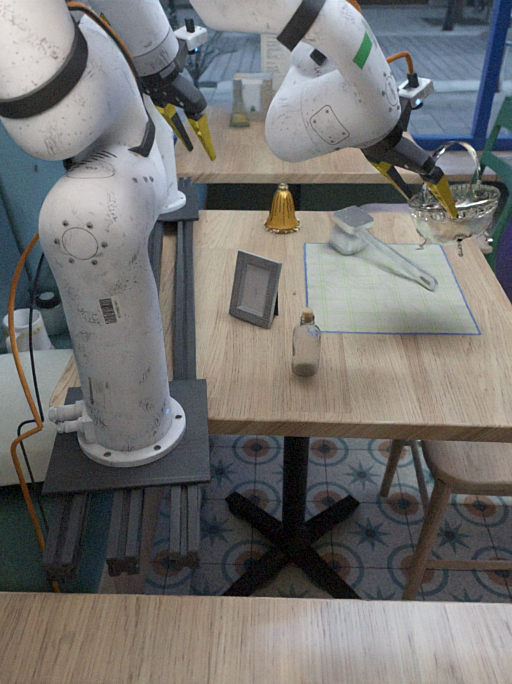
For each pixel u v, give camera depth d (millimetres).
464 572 1463
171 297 1057
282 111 633
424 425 789
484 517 1597
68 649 547
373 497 1654
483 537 1545
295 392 842
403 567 1475
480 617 569
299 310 1019
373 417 798
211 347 932
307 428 801
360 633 557
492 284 1086
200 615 573
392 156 762
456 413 803
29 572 927
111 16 709
